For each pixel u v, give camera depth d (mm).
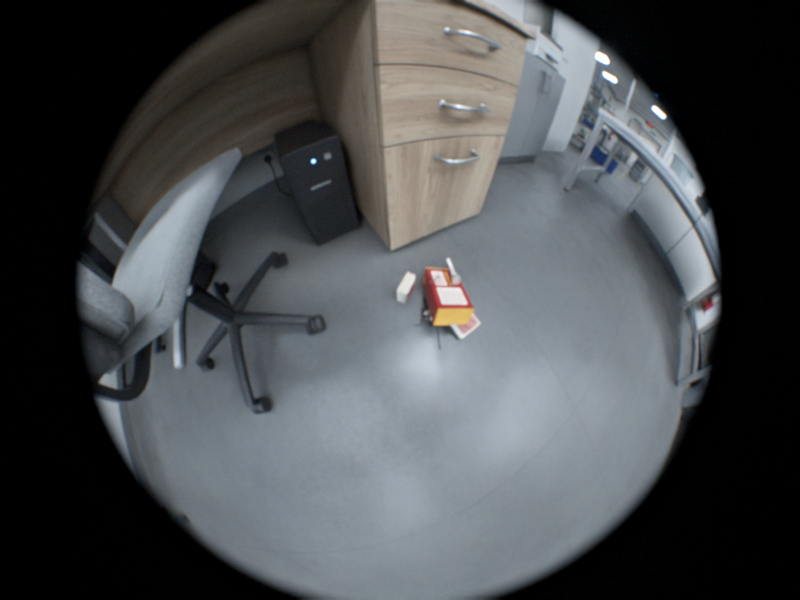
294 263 646
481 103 287
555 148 1321
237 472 292
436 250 658
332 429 408
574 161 1359
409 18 86
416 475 349
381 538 234
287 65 281
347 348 511
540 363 469
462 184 517
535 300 565
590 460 267
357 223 679
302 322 464
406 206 488
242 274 633
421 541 225
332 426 412
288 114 463
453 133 346
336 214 595
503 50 150
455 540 217
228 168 222
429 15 81
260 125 433
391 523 268
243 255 680
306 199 489
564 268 626
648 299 534
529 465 324
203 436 326
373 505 301
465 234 693
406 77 198
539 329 519
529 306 556
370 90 224
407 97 236
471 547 188
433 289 477
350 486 329
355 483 335
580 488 215
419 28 108
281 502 270
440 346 506
